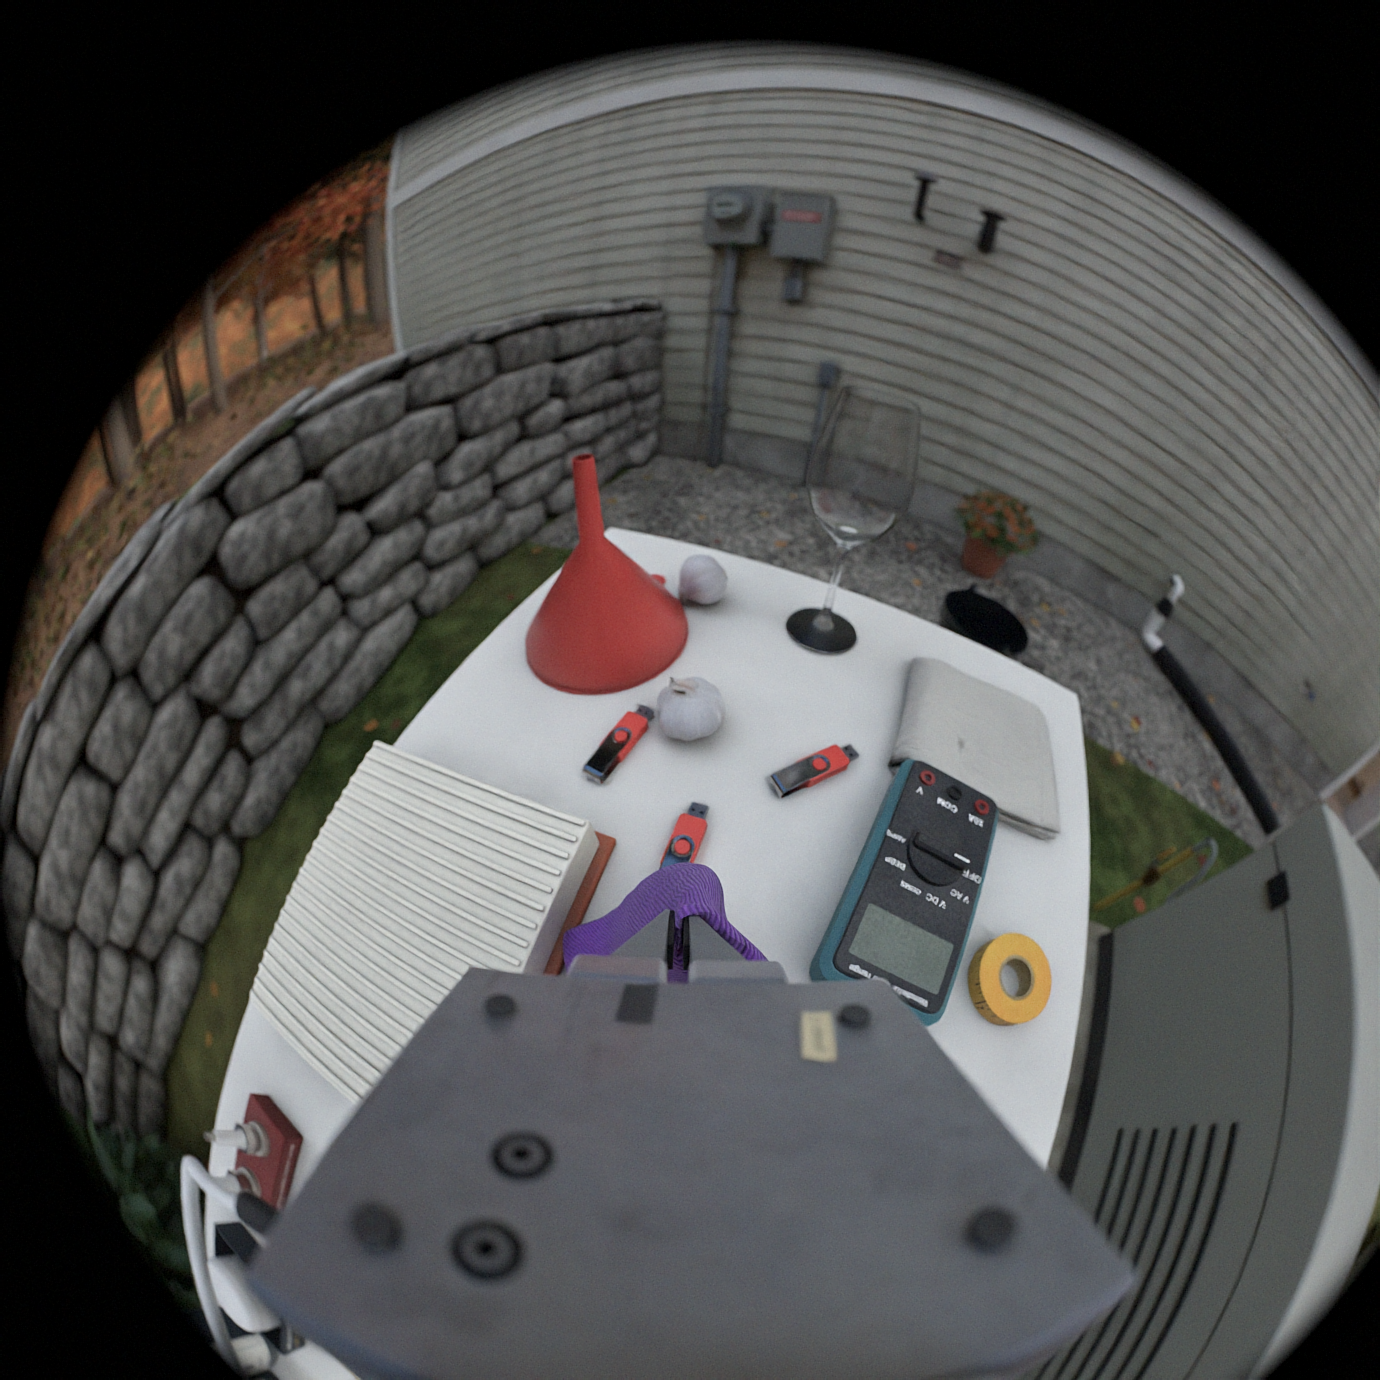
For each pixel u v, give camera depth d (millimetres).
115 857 349
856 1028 79
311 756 1089
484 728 337
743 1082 63
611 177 666
